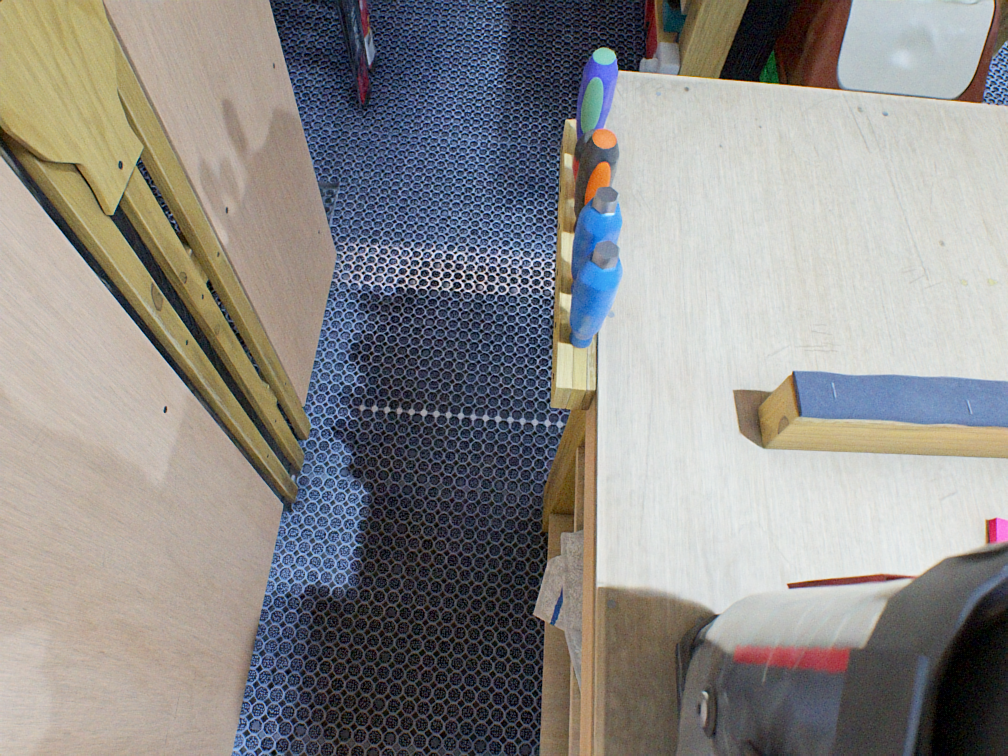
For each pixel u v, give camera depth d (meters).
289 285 1.260
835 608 0.245
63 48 0.554
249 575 1.167
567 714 1.143
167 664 0.873
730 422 0.538
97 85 0.605
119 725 0.760
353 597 1.366
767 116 0.689
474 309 1.667
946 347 0.575
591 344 0.570
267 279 1.137
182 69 0.783
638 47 2.105
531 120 1.960
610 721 0.442
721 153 0.665
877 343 0.574
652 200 0.636
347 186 1.825
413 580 1.379
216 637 1.036
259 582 1.225
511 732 1.267
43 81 0.533
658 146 0.666
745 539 0.497
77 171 0.608
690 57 1.506
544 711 1.144
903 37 1.248
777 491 0.514
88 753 0.699
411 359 1.607
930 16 1.231
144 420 0.766
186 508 0.895
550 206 1.822
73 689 0.665
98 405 0.672
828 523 0.504
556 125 1.947
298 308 1.329
